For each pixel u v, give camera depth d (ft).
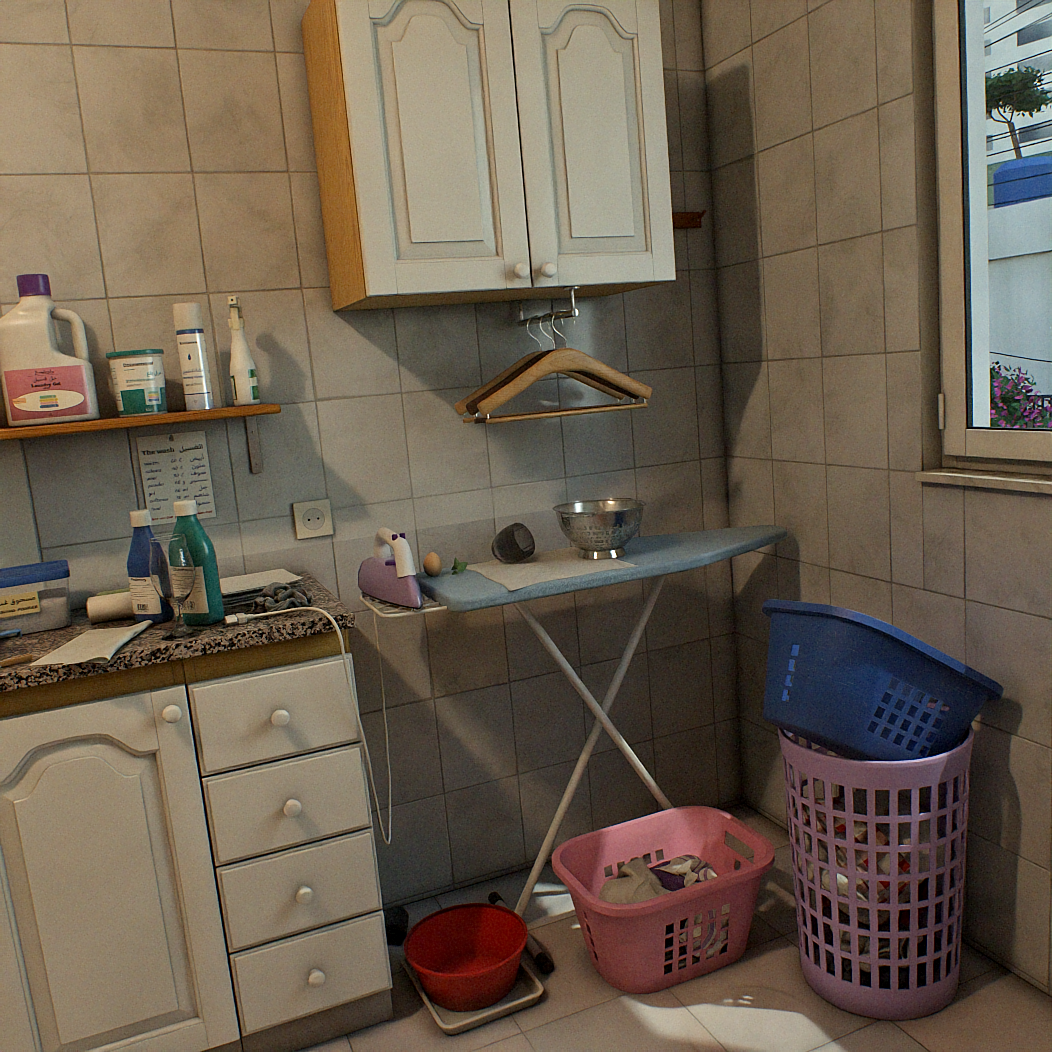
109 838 5.449
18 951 5.330
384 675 7.541
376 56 5.943
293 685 5.764
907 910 6.068
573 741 8.287
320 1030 6.236
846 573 7.310
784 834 8.440
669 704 8.636
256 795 5.752
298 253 6.917
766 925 7.121
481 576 6.828
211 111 6.572
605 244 6.700
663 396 8.244
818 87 6.835
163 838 5.597
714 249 8.281
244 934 5.821
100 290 6.431
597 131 6.553
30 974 5.391
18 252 6.212
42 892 5.338
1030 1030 5.783
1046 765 5.860
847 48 6.524
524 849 8.226
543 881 8.019
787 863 7.958
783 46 7.104
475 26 6.142
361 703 7.493
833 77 6.685
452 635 7.730
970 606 6.242
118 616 6.080
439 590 6.501
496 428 7.673
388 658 7.537
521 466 7.797
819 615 5.724
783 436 7.775
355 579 7.360
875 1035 5.875
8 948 5.295
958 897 6.283
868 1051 5.745
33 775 5.270
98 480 6.563
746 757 8.939
